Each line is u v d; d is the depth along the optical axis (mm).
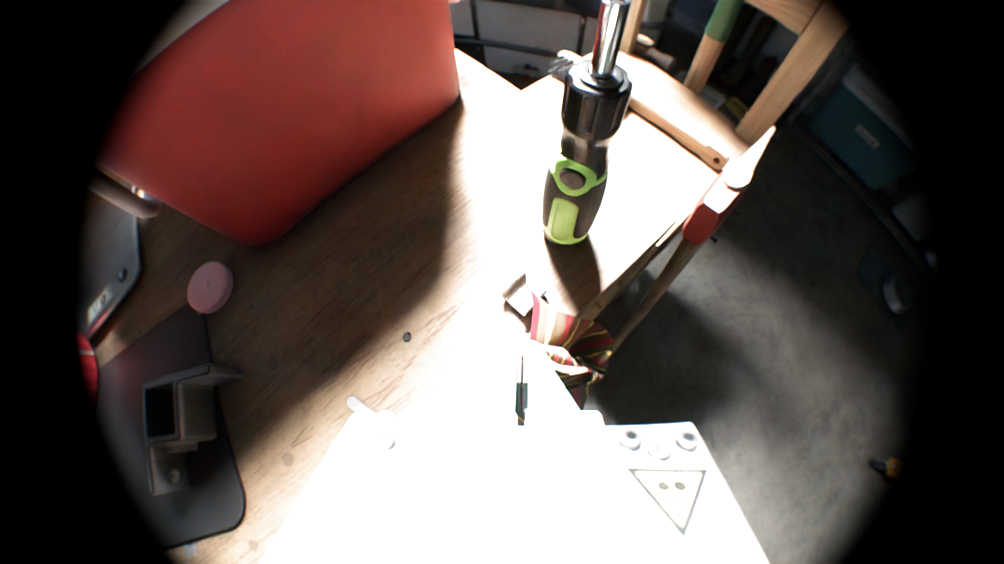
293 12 139
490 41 1166
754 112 362
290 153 213
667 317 1131
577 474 68
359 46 186
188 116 137
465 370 230
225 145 169
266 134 187
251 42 135
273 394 229
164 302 260
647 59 475
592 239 256
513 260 254
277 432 219
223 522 191
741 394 1029
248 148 184
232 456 210
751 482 929
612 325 1133
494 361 231
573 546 52
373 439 75
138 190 317
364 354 236
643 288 1168
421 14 196
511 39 1148
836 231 1205
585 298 242
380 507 59
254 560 186
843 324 1073
